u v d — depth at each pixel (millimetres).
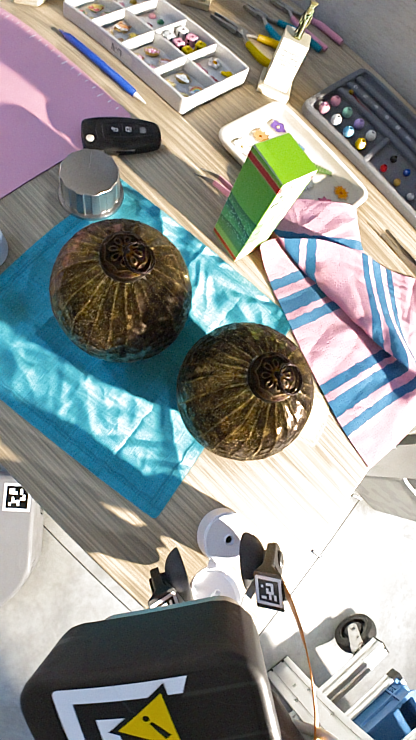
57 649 76
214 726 62
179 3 417
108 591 915
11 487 773
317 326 351
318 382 338
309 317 352
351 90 438
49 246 302
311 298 357
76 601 889
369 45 468
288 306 348
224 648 66
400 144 436
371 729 654
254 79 412
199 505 288
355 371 350
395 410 352
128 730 62
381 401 352
